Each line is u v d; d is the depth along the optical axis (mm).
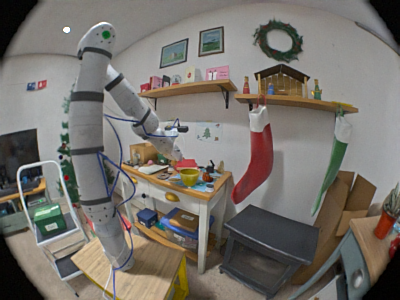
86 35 153
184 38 936
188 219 853
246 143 849
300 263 329
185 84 765
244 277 546
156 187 739
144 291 226
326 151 610
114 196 1661
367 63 294
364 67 328
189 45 927
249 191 697
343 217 344
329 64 500
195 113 986
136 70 1245
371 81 319
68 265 290
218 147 941
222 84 697
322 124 606
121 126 1465
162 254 409
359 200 367
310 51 546
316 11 393
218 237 956
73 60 1028
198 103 964
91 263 251
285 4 503
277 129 748
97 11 489
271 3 554
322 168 631
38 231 233
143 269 317
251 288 496
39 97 709
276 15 576
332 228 390
